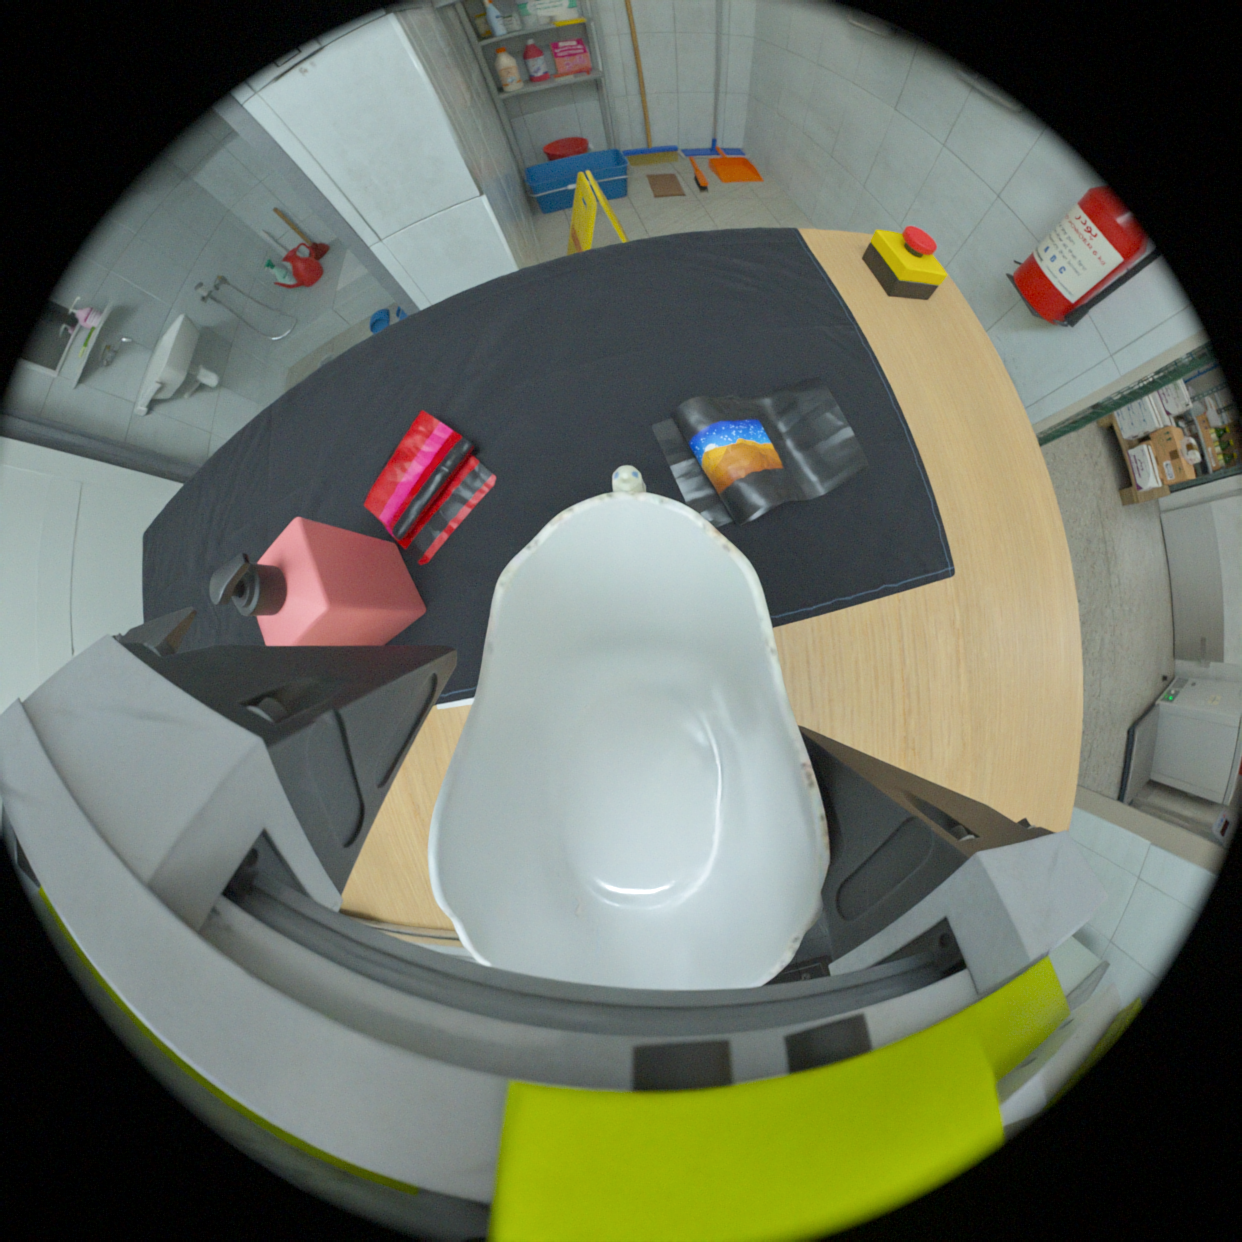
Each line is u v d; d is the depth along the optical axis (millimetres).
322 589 213
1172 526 719
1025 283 332
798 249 300
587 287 324
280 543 214
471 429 334
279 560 211
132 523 529
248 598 180
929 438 291
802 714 305
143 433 601
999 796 279
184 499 392
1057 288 263
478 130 377
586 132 995
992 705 283
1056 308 304
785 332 304
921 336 288
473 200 392
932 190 450
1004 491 280
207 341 799
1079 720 263
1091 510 949
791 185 1022
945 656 290
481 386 333
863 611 300
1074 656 266
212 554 378
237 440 373
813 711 304
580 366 324
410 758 340
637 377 319
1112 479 911
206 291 666
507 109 760
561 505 325
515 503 329
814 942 256
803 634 306
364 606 249
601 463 321
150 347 518
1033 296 334
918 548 293
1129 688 898
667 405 316
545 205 1151
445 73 172
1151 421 526
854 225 868
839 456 278
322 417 355
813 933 256
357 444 348
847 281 296
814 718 304
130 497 512
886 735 297
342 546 254
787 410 295
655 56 510
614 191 1128
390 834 344
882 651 298
